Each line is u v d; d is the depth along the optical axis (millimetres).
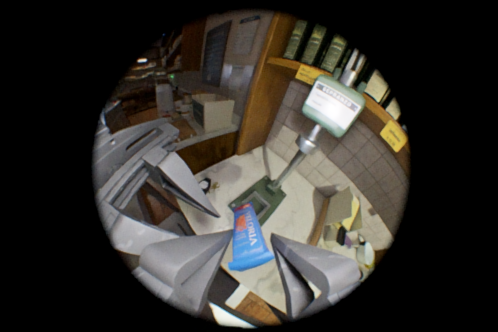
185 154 559
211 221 291
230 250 244
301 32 104
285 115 479
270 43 153
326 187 479
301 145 121
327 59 120
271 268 225
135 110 1916
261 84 275
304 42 129
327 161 424
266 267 226
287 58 182
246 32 282
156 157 58
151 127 61
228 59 494
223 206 339
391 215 183
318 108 76
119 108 856
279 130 551
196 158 661
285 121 497
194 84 990
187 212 282
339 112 63
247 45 345
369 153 248
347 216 234
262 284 182
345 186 387
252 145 562
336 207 334
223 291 402
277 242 65
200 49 560
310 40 110
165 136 73
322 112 75
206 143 643
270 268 224
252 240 74
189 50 501
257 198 372
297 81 319
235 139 863
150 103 2266
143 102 2053
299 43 134
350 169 342
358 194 337
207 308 88
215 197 353
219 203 342
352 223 249
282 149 599
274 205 382
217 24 304
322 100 69
